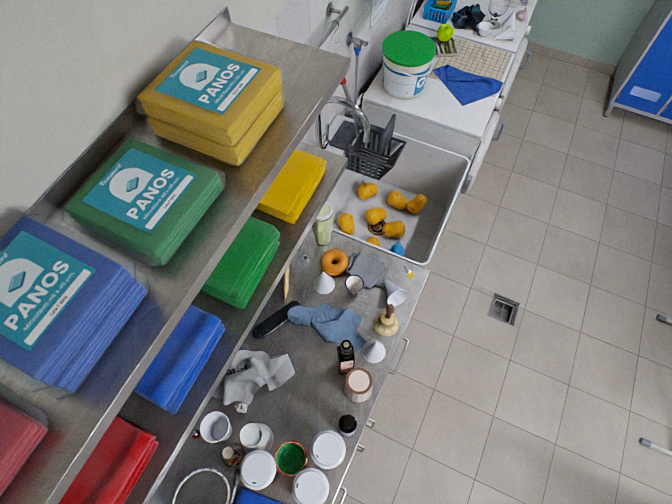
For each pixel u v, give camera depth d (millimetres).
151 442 839
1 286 573
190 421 886
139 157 743
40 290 570
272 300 1466
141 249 676
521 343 2303
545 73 3318
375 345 1305
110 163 744
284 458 1217
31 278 579
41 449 568
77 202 705
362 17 1765
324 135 1847
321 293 1474
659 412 2123
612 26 3033
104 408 593
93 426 582
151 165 735
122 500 812
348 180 1996
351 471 2018
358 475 2009
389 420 2125
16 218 695
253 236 1024
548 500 1948
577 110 3124
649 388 2180
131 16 751
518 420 2117
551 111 3121
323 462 1112
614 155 2919
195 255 708
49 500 543
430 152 1840
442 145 2019
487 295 2437
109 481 779
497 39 2186
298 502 1078
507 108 3137
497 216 2690
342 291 1479
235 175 786
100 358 627
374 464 2031
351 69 1879
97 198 703
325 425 1274
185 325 906
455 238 2617
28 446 554
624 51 3123
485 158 2913
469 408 2148
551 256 2552
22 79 620
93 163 791
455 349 2292
